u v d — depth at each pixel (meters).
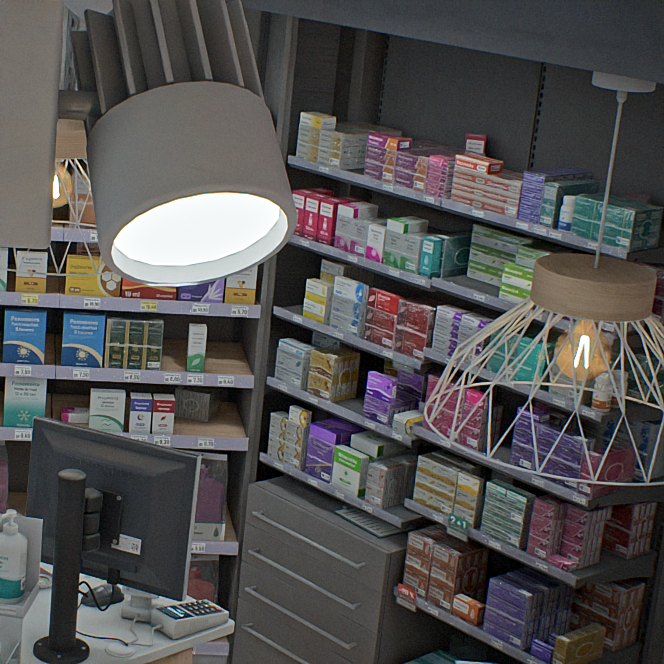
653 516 4.661
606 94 4.644
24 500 5.704
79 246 5.257
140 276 0.934
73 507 3.577
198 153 0.866
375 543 5.012
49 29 0.882
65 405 5.570
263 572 5.388
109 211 0.881
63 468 3.713
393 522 4.971
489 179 4.553
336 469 5.156
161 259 0.939
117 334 5.263
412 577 4.963
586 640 4.606
